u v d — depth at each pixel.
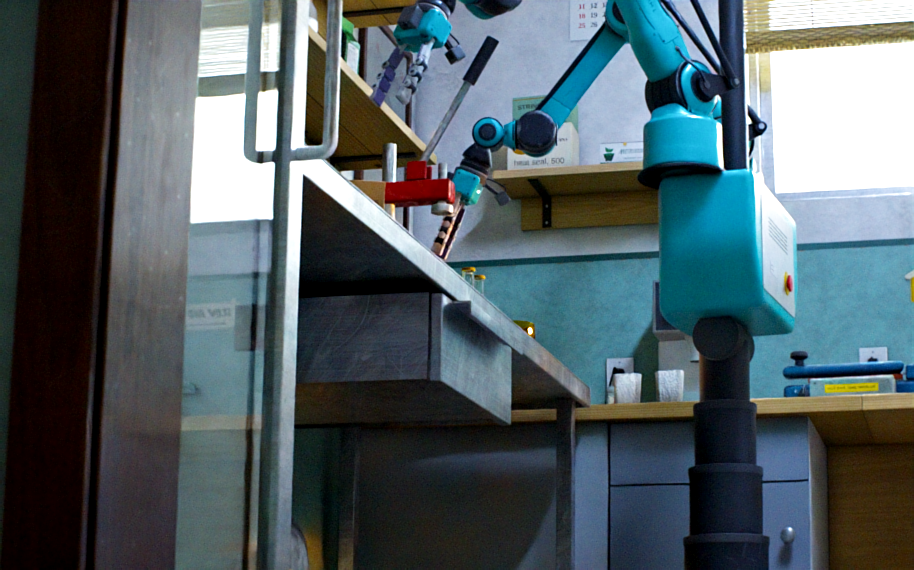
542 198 4.938
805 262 4.727
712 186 3.483
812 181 4.888
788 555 4.069
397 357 3.088
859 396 4.069
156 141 1.247
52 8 1.211
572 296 4.874
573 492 4.122
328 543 4.268
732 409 3.527
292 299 2.273
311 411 3.434
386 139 4.221
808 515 4.077
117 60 1.202
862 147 4.872
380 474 4.360
